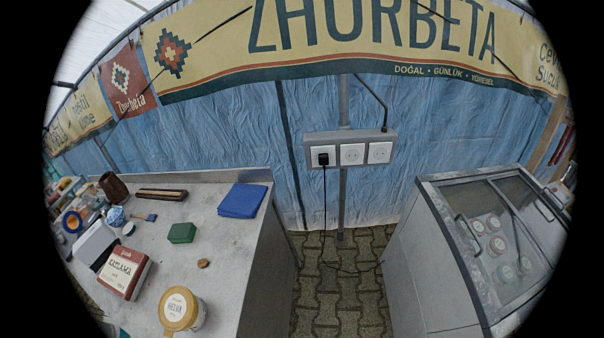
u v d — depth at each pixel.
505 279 0.331
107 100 0.674
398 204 1.128
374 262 1.066
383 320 0.724
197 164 0.982
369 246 1.179
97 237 0.299
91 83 0.505
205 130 0.841
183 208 0.553
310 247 1.241
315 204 1.151
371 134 0.538
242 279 0.343
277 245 0.674
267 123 0.814
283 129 0.840
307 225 1.286
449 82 0.629
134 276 0.271
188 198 0.600
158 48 0.477
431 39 0.464
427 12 0.402
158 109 0.757
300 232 1.363
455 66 0.503
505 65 0.431
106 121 0.684
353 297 0.883
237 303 0.292
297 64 0.558
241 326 0.260
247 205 0.538
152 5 0.379
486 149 0.816
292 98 0.738
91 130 0.691
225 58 0.539
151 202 0.586
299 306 0.872
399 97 0.690
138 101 0.615
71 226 0.377
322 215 1.212
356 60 0.530
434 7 0.384
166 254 0.385
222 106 0.755
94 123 0.665
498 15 0.314
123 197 0.572
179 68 0.545
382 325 0.700
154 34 0.437
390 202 1.117
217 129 0.850
